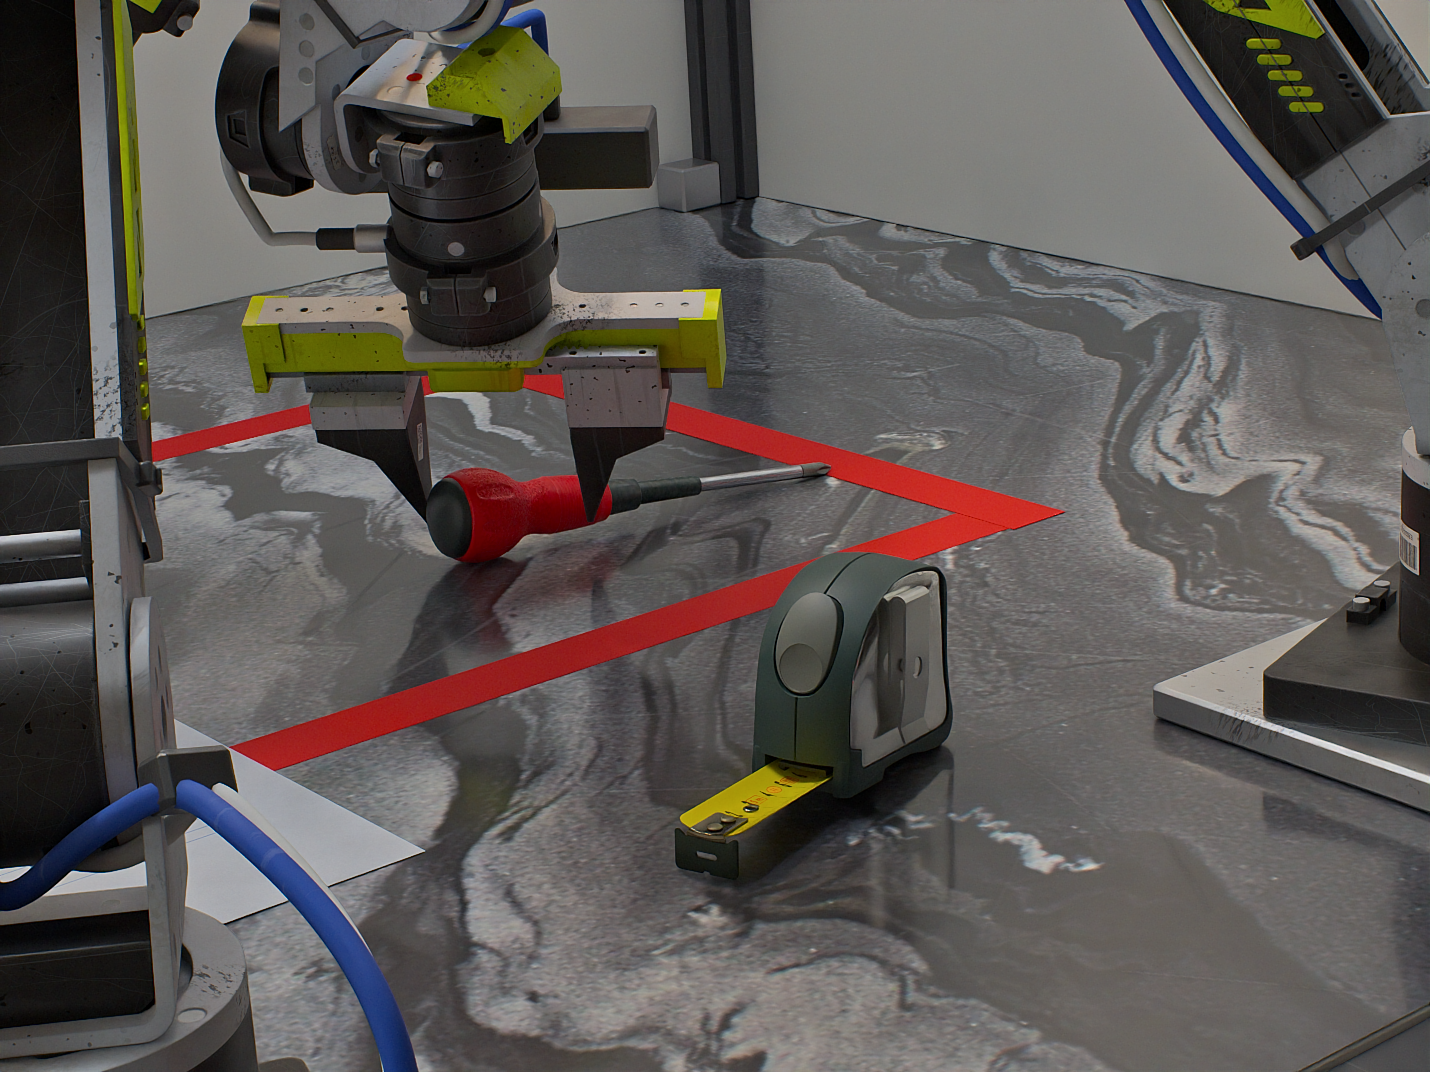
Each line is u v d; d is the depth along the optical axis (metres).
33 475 0.705
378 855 0.940
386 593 1.181
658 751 1.011
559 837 0.948
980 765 0.985
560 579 1.186
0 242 0.731
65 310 0.724
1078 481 1.272
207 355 1.557
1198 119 1.559
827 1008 0.827
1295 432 1.323
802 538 1.219
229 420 1.435
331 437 1.182
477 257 1.112
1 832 0.634
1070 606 1.125
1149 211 1.603
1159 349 1.468
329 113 1.102
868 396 1.415
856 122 1.772
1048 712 1.026
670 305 1.150
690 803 0.968
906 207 1.756
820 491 1.278
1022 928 0.868
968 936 0.865
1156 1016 0.813
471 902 0.905
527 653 1.108
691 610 1.143
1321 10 0.988
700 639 1.112
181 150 1.630
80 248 0.732
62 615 0.644
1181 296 1.566
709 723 1.033
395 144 1.078
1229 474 1.270
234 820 0.606
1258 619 1.101
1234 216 1.556
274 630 1.147
